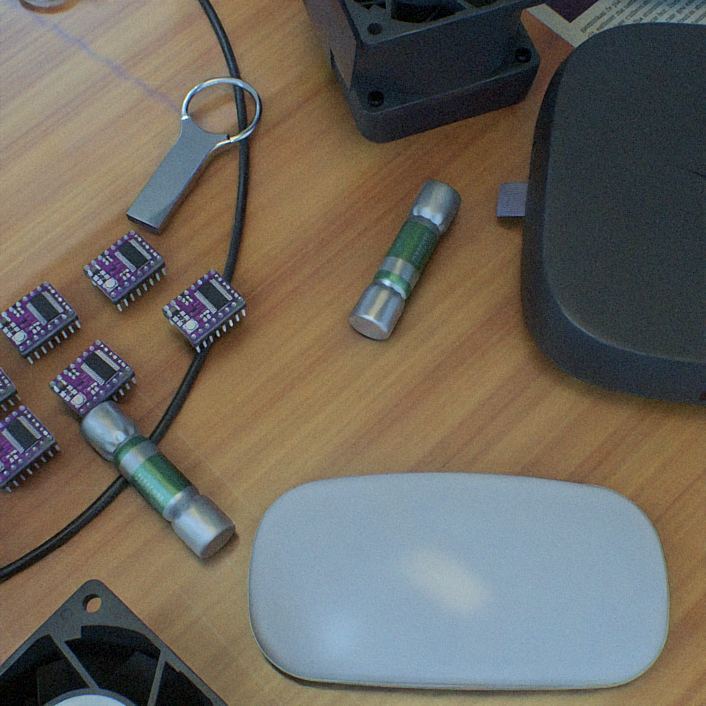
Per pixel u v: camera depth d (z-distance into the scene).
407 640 0.294
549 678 0.294
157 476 0.321
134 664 0.272
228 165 0.378
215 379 0.347
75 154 0.382
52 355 0.351
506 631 0.294
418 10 0.351
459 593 0.297
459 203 0.361
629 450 0.334
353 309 0.345
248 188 0.375
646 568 0.308
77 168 0.379
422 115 0.373
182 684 0.278
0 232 0.370
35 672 0.274
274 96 0.389
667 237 0.333
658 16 0.399
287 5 0.406
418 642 0.294
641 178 0.342
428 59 0.348
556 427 0.338
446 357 0.348
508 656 0.293
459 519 0.305
